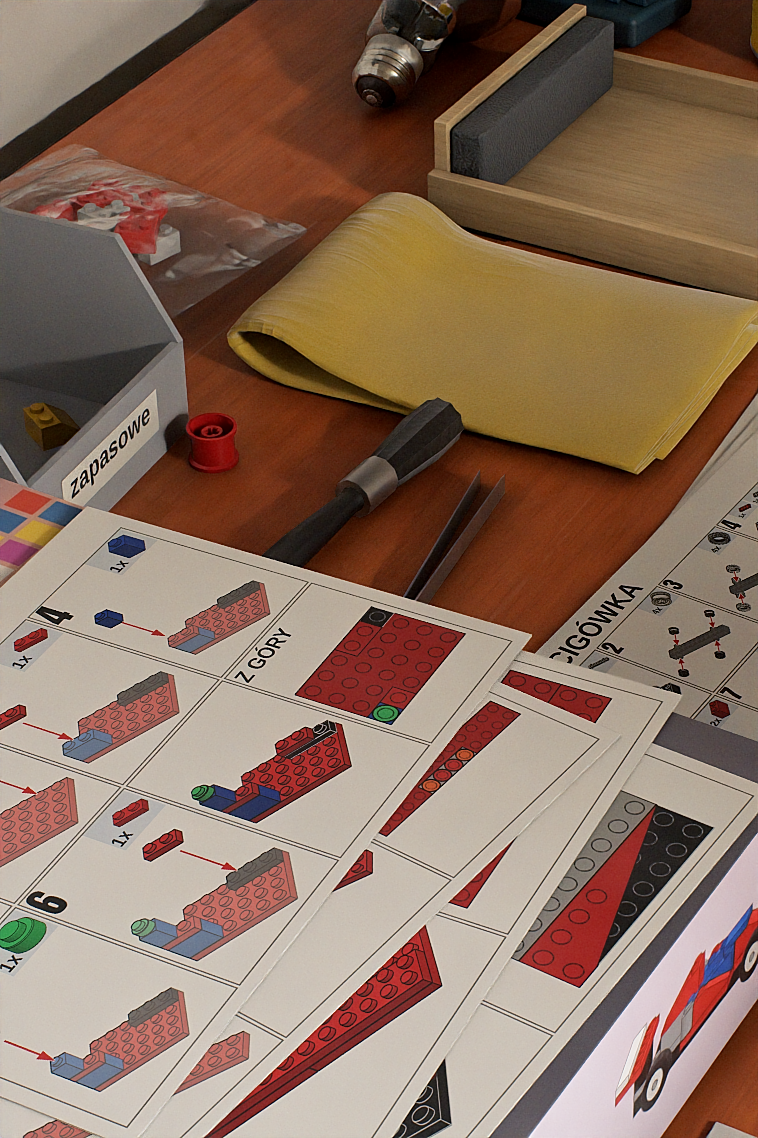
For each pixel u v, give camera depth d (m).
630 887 0.670
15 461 0.955
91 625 0.762
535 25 1.243
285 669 0.742
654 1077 0.671
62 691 0.738
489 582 0.896
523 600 0.887
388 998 0.640
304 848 0.682
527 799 0.696
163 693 0.735
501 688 0.734
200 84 1.201
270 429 0.973
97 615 0.765
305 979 0.645
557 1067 0.622
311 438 0.968
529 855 0.679
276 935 0.657
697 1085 0.713
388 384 0.977
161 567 0.783
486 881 0.672
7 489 0.823
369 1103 0.613
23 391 0.992
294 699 0.732
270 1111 0.612
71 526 0.802
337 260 1.027
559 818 0.691
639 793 0.698
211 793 0.701
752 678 0.849
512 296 1.028
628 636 0.868
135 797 0.701
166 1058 0.625
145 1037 0.631
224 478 0.949
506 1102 0.613
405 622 0.758
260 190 1.120
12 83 1.182
